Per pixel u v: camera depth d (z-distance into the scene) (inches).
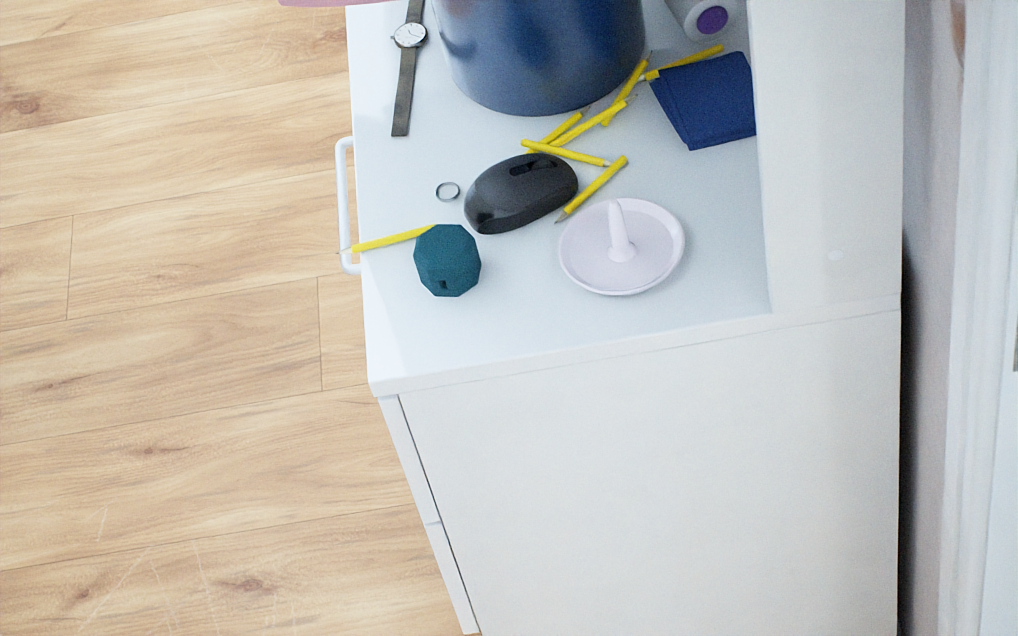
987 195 42.84
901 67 50.07
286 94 110.60
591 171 62.70
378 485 92.76
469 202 61.44
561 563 68.37
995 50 39.30
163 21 116.27
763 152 52.18
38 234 106.88
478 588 69.23
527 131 64.27
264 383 97.77
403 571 89.54
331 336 98.96
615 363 59.19
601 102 64.55
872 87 50.56
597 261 60.03
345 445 94.55
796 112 51.05
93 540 93.46
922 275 57.63
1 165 110.78
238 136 109.11
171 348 100.20
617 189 62.03
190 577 91.24
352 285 100.87
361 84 66.95
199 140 109.42
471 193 61.50
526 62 62.40
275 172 106.88
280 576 90.46
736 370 60.06
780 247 55.46
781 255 55.76
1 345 102.24
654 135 63.23
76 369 100.36
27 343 102.03
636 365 59.37
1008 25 38.48
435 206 62.86
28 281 104.79
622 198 61.08
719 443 63.22
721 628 73.27
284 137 108.47
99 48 115.69
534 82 63.15
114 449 96.70
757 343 59.04
